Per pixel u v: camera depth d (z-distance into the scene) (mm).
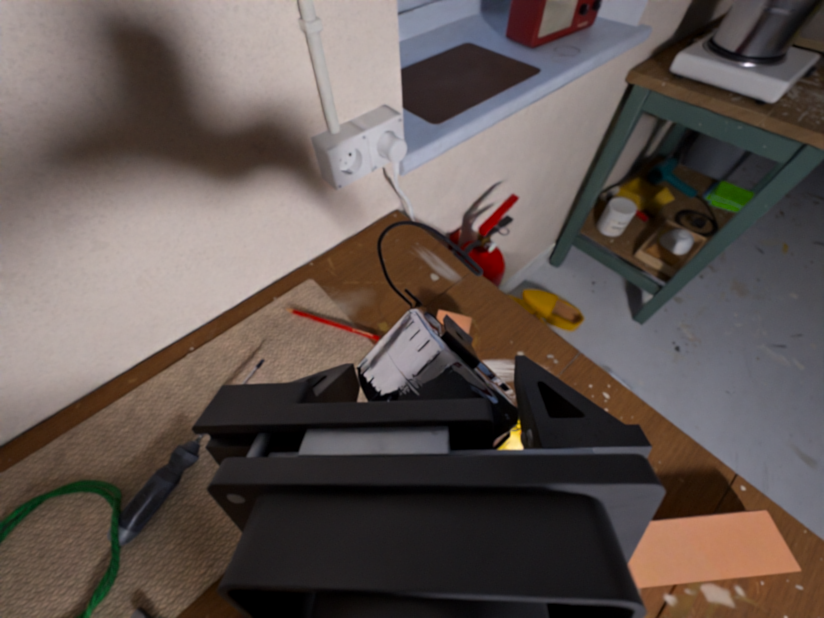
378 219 665
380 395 134
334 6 383
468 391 126
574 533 67
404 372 132
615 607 68
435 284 567
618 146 1155
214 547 368
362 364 150
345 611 66
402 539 70
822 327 1471
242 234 486
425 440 87
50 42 267
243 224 477
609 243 1463
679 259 1361
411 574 64
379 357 143
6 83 265
